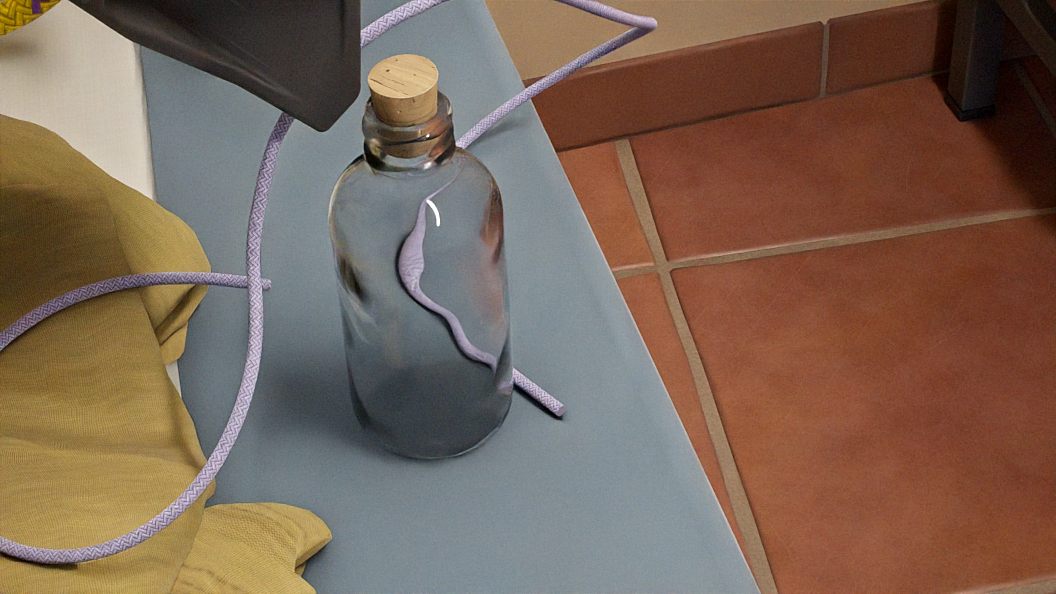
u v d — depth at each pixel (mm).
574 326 532
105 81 613
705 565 474
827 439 1719
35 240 497
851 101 2046
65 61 621
